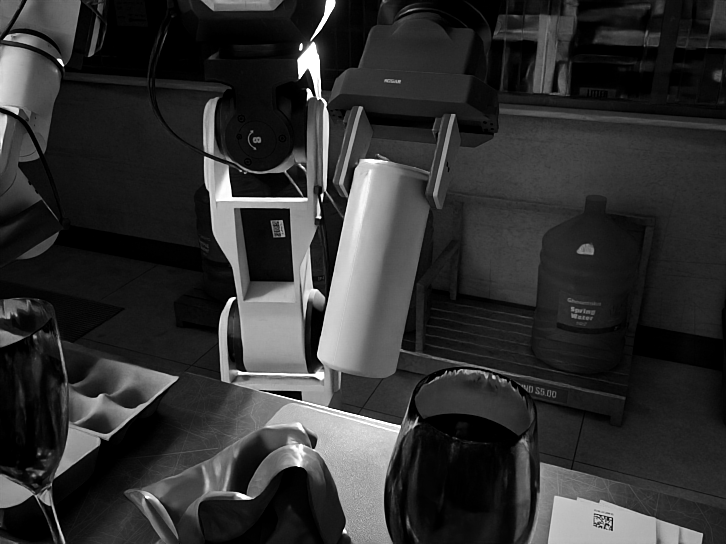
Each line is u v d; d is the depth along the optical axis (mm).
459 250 2342
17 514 544
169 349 2337
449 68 476
